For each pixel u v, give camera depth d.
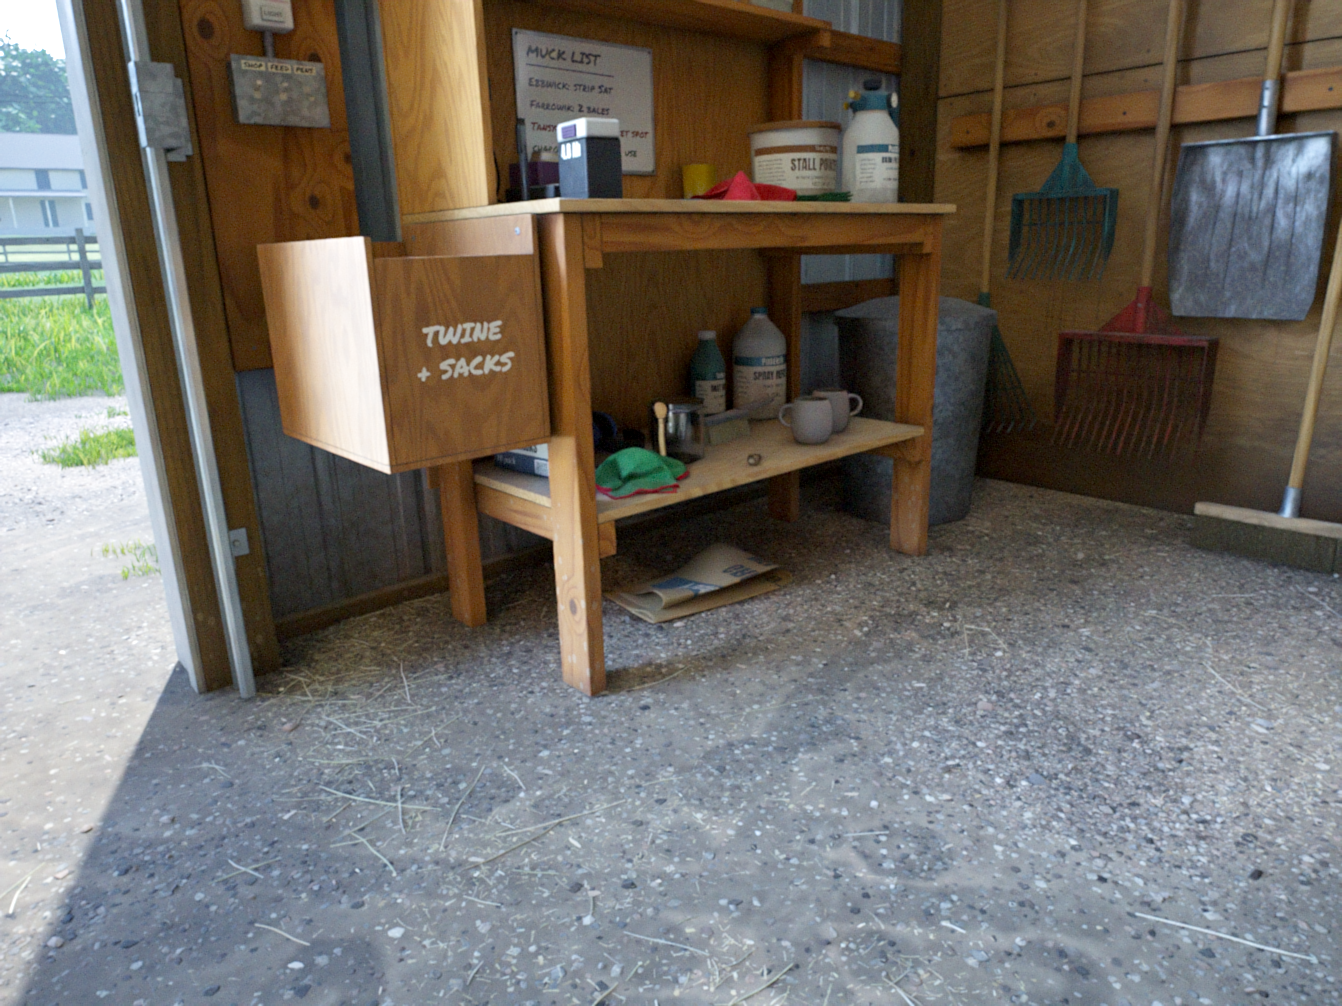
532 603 2.058
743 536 2.489
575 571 1.563
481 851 1.206
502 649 1.825
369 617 1.994
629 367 2.193
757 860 1.173
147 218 1.470
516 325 1.414
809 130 2.013
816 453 1.935
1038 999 0.941
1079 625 1.850
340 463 1.952
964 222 2.858
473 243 1.538
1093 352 2.634
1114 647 1.746
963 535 2.434
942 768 1.352
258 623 1.716
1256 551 2.139
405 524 2.083
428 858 1.195
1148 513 2.567
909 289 2.132
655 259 2.185
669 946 1.032
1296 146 2.100
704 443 2.054
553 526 1.588
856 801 1.291
